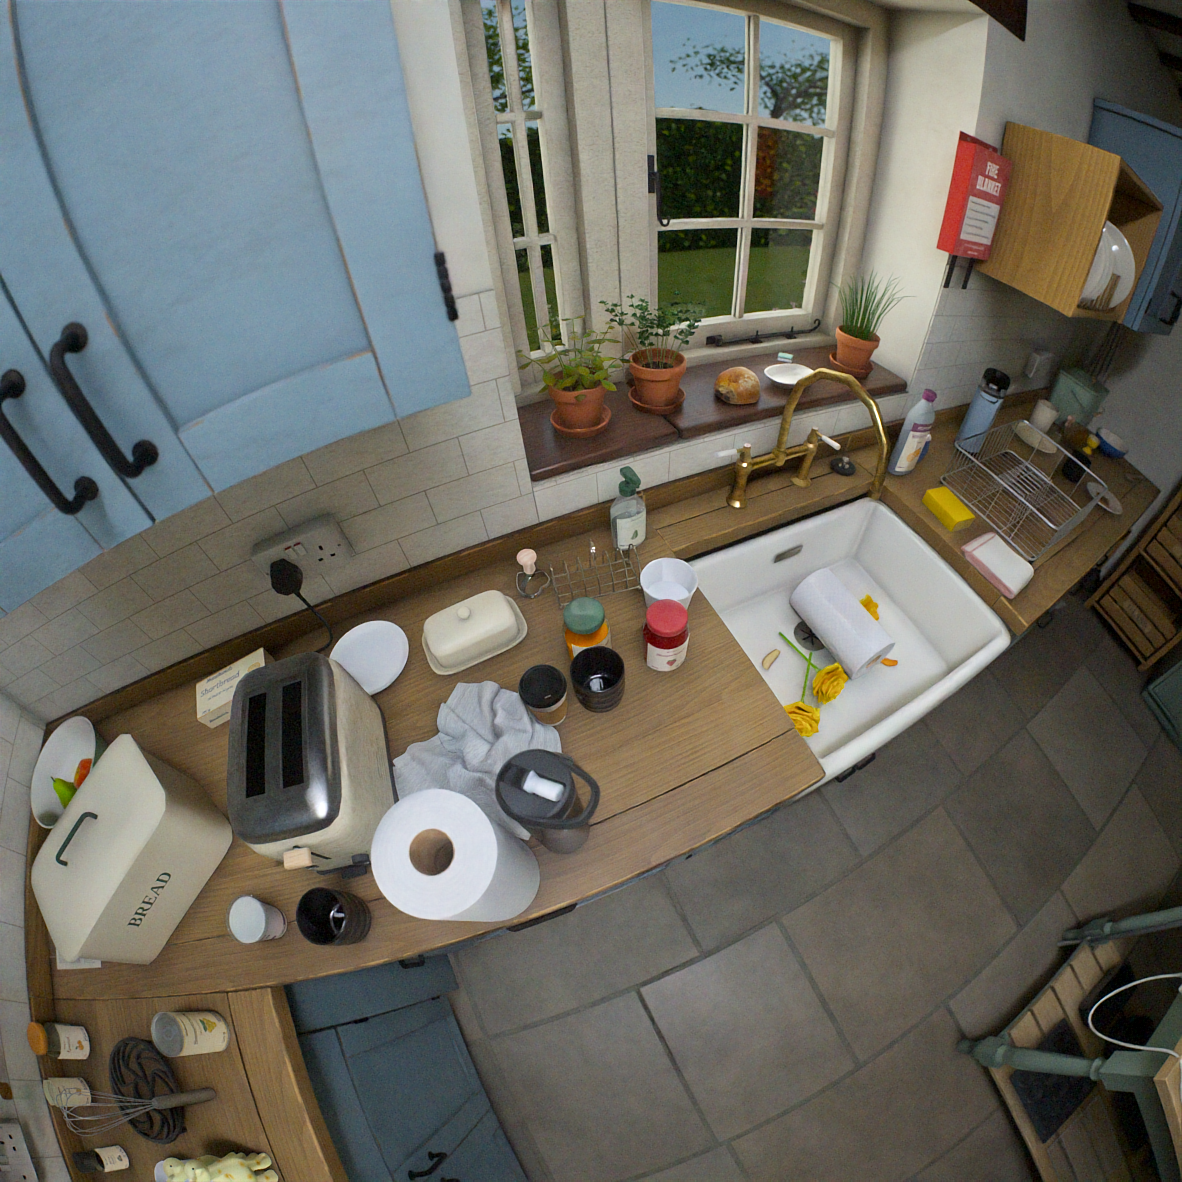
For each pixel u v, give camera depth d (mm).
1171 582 1245
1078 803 1220
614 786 638
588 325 906
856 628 907
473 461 737
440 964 1104
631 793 630
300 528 672
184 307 205
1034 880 1097
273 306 236
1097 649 1613
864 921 1155
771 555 1008
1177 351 1007
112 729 707
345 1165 332
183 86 105
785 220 869
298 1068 389
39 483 184
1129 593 1496
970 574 845
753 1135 782
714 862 1339
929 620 977
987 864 1179
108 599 577
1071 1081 508
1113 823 1125
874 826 1341
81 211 122
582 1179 728
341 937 449
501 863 394
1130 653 1563
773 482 1019
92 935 334
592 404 820
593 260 782
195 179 153
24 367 154
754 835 1380
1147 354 1169
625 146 622
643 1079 936
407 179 208
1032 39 284
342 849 496
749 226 858
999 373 898
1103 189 376
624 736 684
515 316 855
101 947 349
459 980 1142
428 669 775
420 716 721
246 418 273
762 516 952
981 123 474
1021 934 996
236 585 697
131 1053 324
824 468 1047
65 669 604
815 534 1021
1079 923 946
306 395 284
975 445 1039
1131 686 1458
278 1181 251
